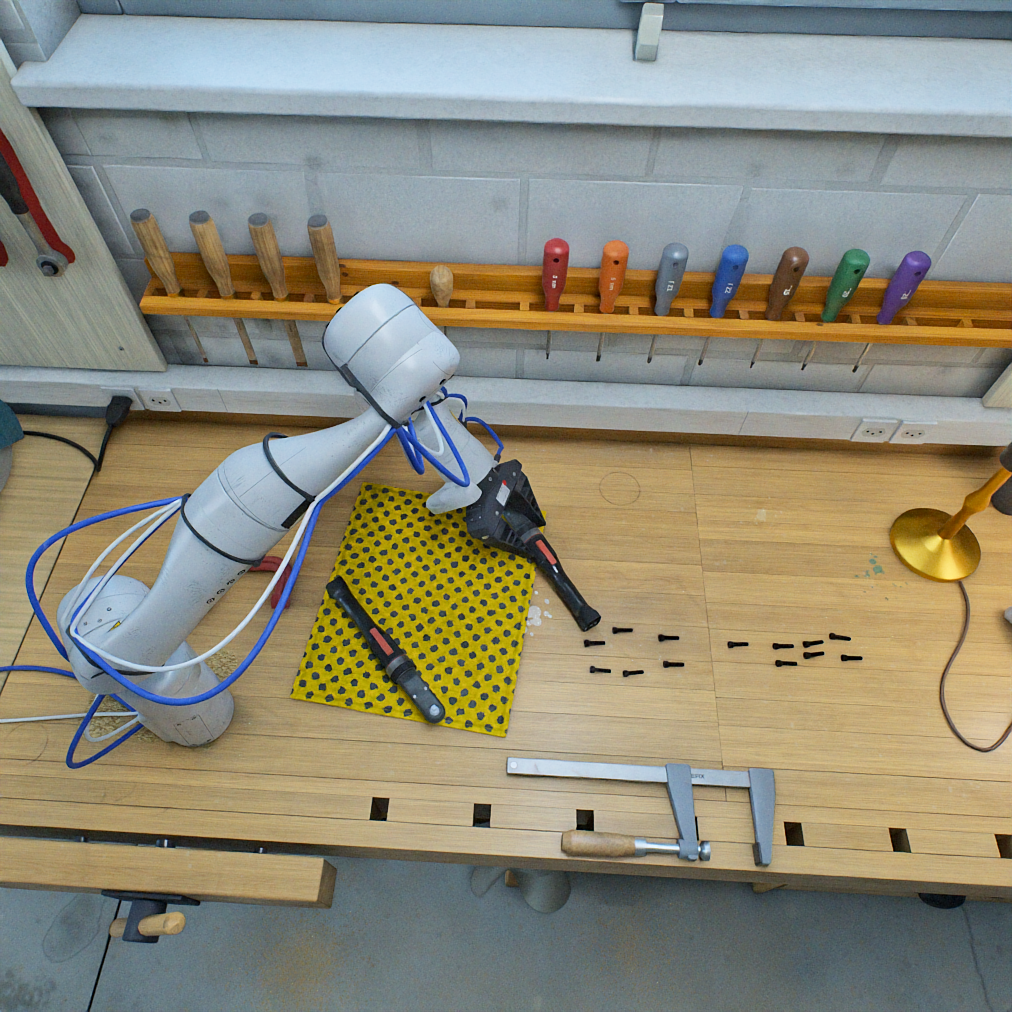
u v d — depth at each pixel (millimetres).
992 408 1179
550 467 1273
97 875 936
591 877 1726
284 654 1093
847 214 937
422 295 1038
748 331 1004
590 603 1136
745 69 826
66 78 818
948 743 1022
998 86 807
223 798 986
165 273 999
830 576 1160
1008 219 930
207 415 1312
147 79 817
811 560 1175
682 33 869
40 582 1157
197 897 962
